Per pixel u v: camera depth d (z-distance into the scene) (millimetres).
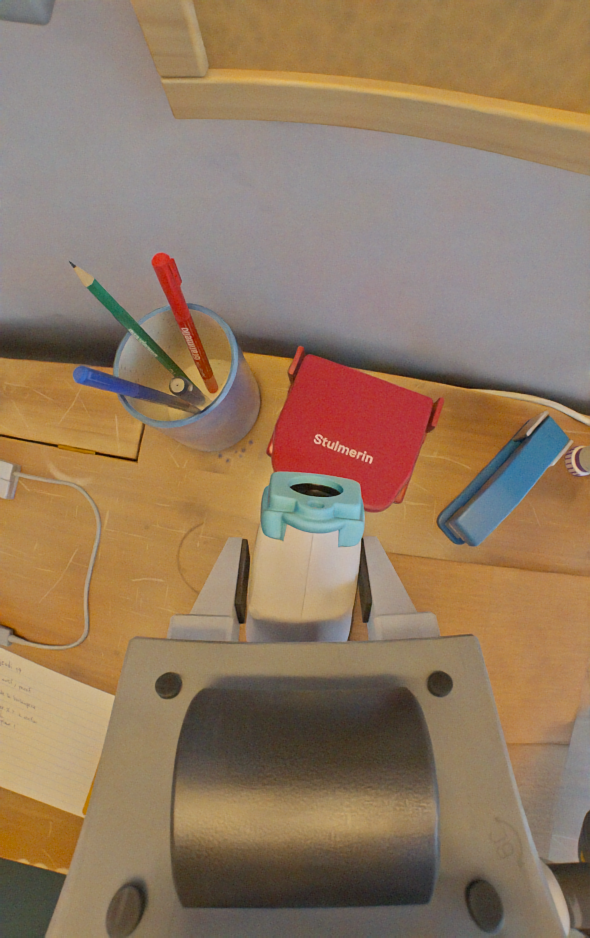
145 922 56
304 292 274
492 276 211
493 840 64
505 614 313
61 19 106
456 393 339
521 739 299
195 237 224
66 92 128
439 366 358
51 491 343
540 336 263
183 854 55
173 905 58
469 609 315
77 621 330
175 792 59
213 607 129
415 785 60
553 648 307
